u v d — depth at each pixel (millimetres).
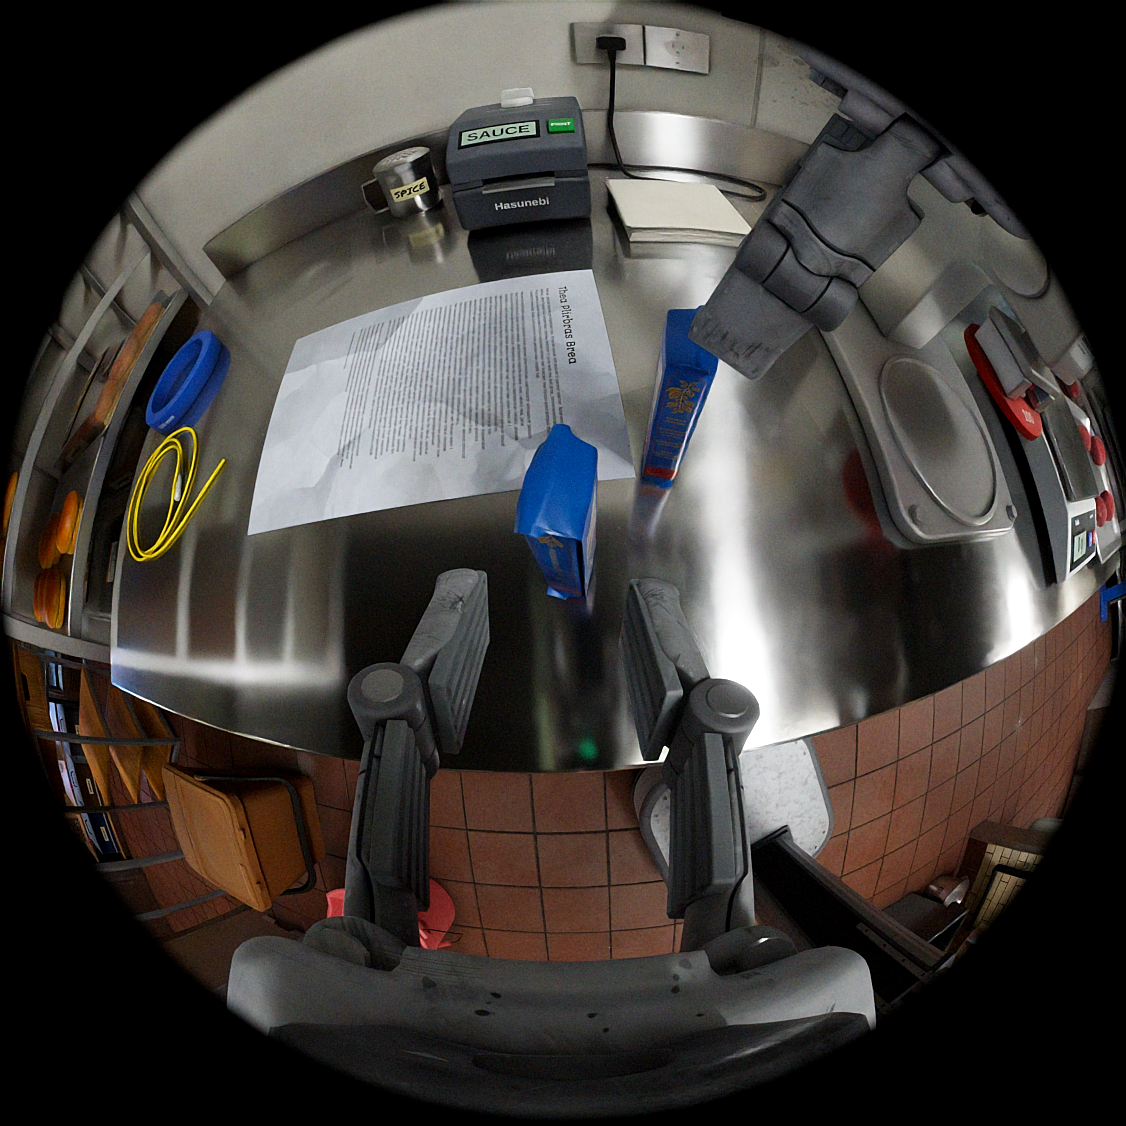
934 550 221
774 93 194
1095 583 168
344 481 264
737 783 56
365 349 297
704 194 312
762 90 196
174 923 684
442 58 167
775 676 213
